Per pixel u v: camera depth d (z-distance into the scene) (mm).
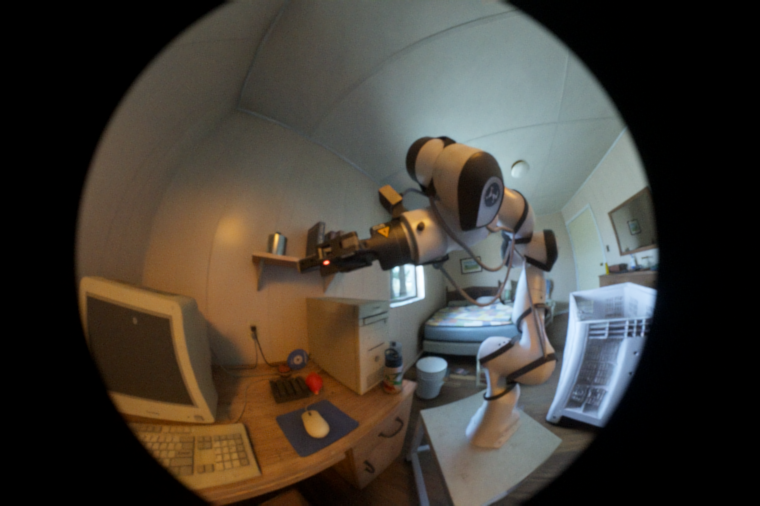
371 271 1196
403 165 1265
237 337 401
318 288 803
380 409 267
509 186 1156
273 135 628
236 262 479
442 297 3036
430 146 145
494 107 333
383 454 172
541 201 1083
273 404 213
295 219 755
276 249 526
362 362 377
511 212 177
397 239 180
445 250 181
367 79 406
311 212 846
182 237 253
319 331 552
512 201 168
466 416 197
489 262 2479
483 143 739
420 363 1040
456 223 158
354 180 1237
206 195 346
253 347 445
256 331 481
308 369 486
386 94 525
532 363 89
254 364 404
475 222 133
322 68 284
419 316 1829
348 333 424
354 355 390
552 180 567
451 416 230
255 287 534
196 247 318
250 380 284
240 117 385
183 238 258
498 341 224
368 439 171
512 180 1028
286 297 647
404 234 180
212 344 288
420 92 465
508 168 883
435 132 804
